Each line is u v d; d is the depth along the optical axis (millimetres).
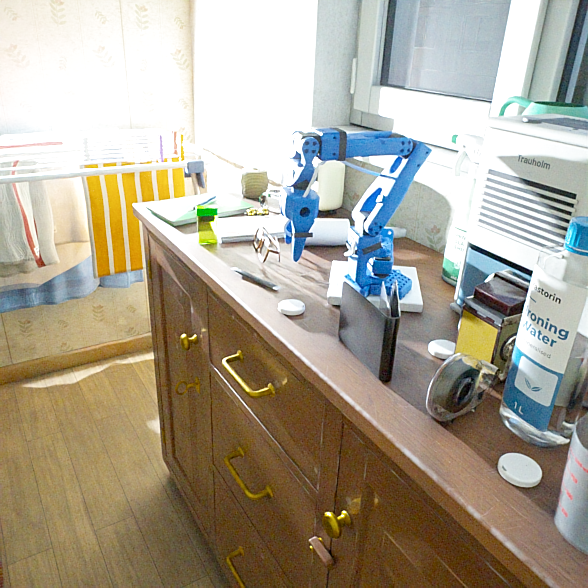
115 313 2200
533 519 486
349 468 697
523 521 484
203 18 1811
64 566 1385
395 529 643
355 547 726
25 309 2007
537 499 507
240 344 928
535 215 670
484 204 738
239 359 933
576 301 494
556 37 930
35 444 1778
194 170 1507
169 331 1295
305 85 1385
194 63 1946
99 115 1875
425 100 1181
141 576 1368
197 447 1309
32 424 1865
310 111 1389
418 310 834
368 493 678
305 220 739
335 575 792
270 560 1014
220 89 1808
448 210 1057
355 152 724
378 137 767
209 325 1042
